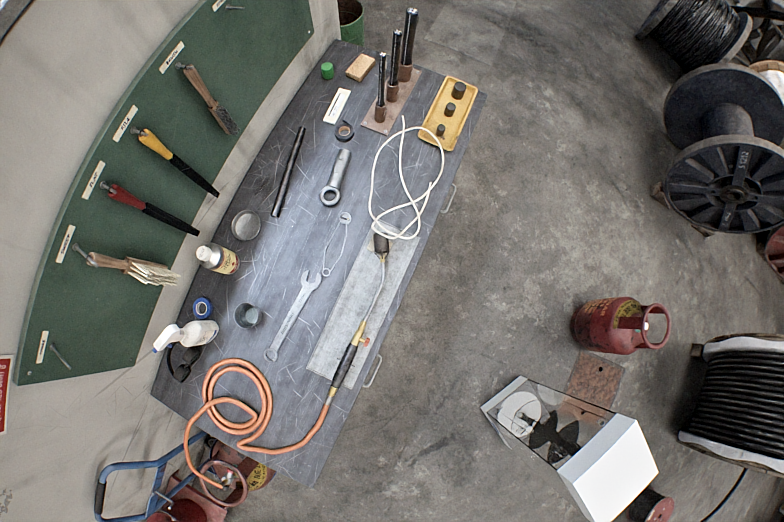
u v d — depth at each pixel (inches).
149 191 24.35
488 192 76.43
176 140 24.85
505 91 81.08
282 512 64.27
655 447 67.33
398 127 42.24
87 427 24.44
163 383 36.67
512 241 74.84
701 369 70.77
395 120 42.17
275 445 36.08
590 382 70.33
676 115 70.51
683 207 73.97
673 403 69.28
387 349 70.78
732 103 51.83
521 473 66.79
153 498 31.98
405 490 66.00
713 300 74.07
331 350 37.88
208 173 31.93
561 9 88.47
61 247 16.78
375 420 68.44
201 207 34.62
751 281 75.57
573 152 78.98
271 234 39.80
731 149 46.87
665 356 71.34
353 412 68.60
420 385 69.77
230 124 28.91
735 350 50.01
